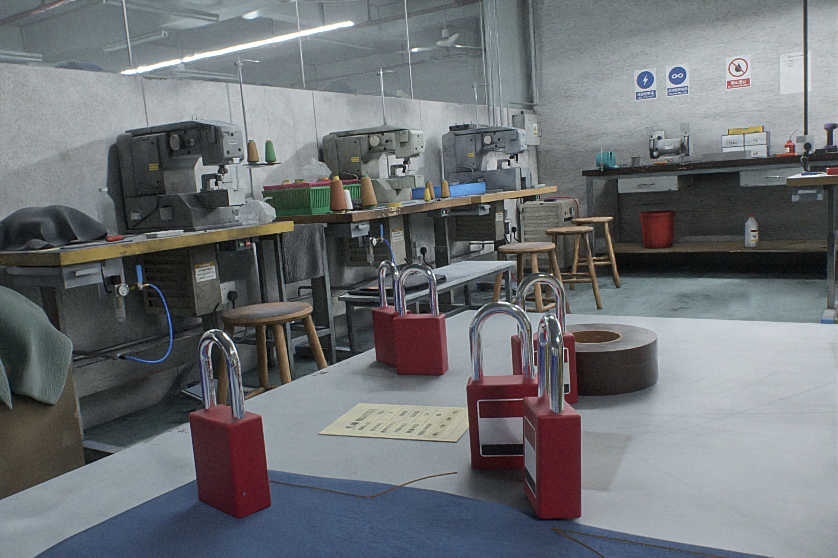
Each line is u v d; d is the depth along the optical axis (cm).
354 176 400.1
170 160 289.1
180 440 46.2
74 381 256.9
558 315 47.3
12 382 203.1
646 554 28.3
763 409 43.7
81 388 266.8
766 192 575.9
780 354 55.1
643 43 607.6
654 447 39.2
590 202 575.9
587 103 640.3
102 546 32.2
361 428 45.6
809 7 541.2
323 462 40.7
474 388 37.4
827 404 43.7
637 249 579.5
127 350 309.9
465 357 61.4
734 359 54.7
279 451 42.9
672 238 578.2
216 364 316.9
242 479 33.8
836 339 58.1
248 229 283.6
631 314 433.2
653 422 43.0
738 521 30.7
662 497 33.4
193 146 280.1
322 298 373.7
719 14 573.9
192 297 290.7
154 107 320.2
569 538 29.6
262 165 349.1
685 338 62.1
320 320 376.7
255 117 371.7
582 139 647.7
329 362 350.1
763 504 32.0
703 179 599.2
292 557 30.0
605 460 38.0
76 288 290.1
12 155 268.2
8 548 33.3
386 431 44.7
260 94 374.5
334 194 342.9
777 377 49.6
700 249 549.9
